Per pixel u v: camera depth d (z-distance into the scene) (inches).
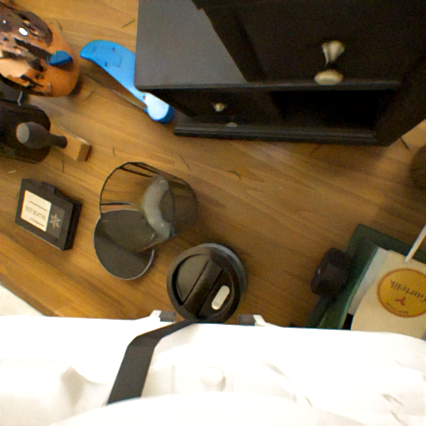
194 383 2.61
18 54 11.85
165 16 8.19
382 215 10.67
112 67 13.38
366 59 5.69
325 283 9.53
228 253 12.40
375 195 10.68
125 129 14.45
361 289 8.92
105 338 4.15
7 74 12.31
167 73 8.37
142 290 15.20
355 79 6.61
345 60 5.84
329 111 10.24
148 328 4.62
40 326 4.47
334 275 9.45
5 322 4.51
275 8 4.43
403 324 8.54
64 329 4.40
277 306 12.56
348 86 6.82
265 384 2.62
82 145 14.68
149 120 13.88
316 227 11.58
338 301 9.66
